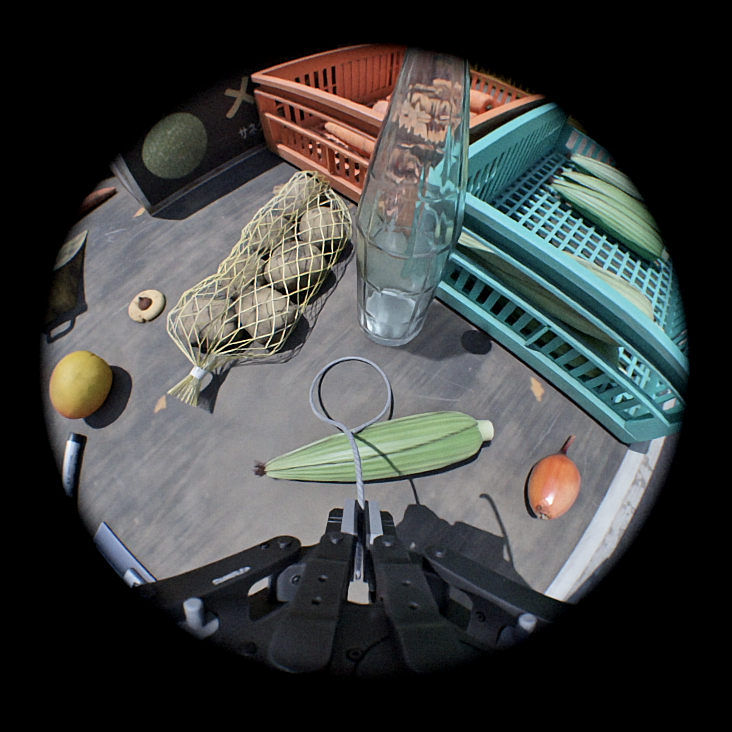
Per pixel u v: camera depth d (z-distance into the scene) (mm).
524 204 458
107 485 282
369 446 252
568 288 239
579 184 433
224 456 300
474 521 279
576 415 321
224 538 269
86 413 283
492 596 72
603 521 281
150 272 393
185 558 259
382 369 340
